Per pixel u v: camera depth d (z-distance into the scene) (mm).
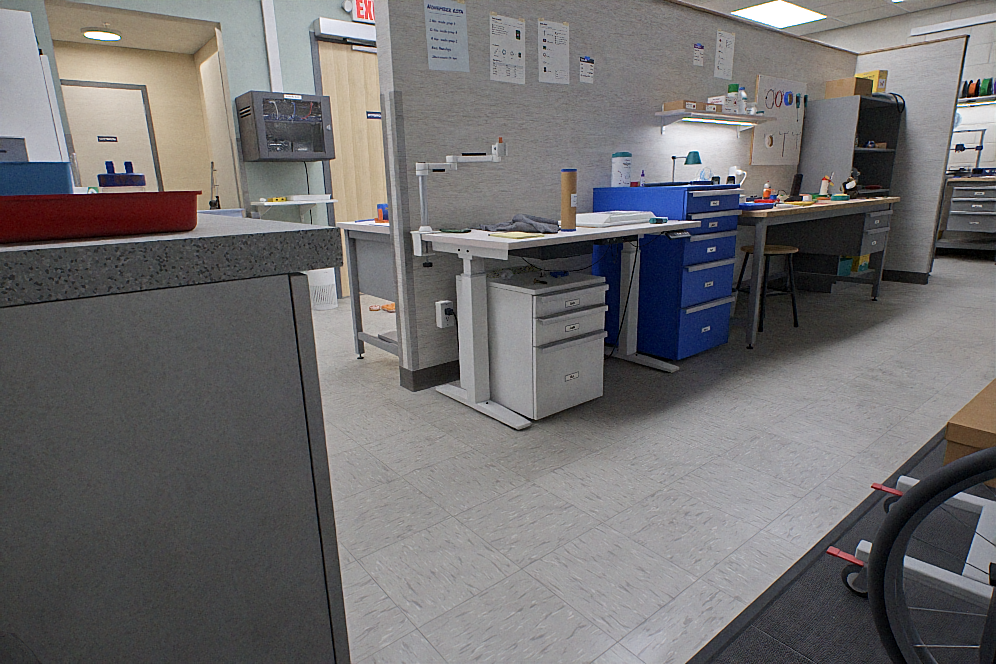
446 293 2667
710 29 3553
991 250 6244
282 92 4303
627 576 1377
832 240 4014
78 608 488
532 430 2202
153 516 512
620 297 2937
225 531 556
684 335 2917
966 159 6275
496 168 2715
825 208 3341
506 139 2721
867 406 2340
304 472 597
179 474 520
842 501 1667
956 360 2875
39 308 434
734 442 2056
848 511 1616
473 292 2263
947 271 5421
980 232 6294
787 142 4374
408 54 2329
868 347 3130
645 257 2961
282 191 4474
